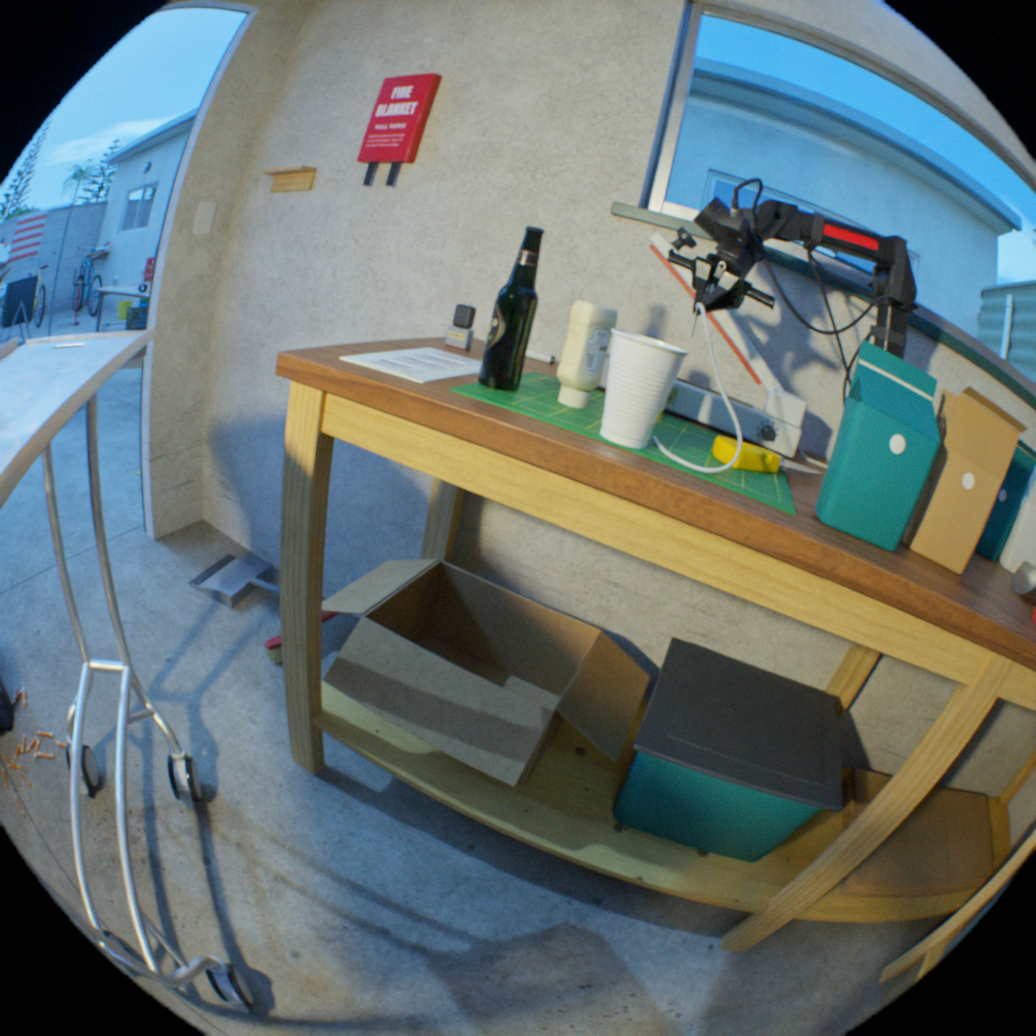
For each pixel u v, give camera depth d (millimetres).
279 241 1388
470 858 969
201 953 494
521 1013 605
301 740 1023
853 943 698
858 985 526
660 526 609
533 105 1011
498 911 849
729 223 611
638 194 1004
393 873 881
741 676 1030
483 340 1226
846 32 596
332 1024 469
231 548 1773
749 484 626
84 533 1503
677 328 1065
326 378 696
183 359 1531
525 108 1020
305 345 1445
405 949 709
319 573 878
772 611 1145
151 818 742
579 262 1101
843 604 543
